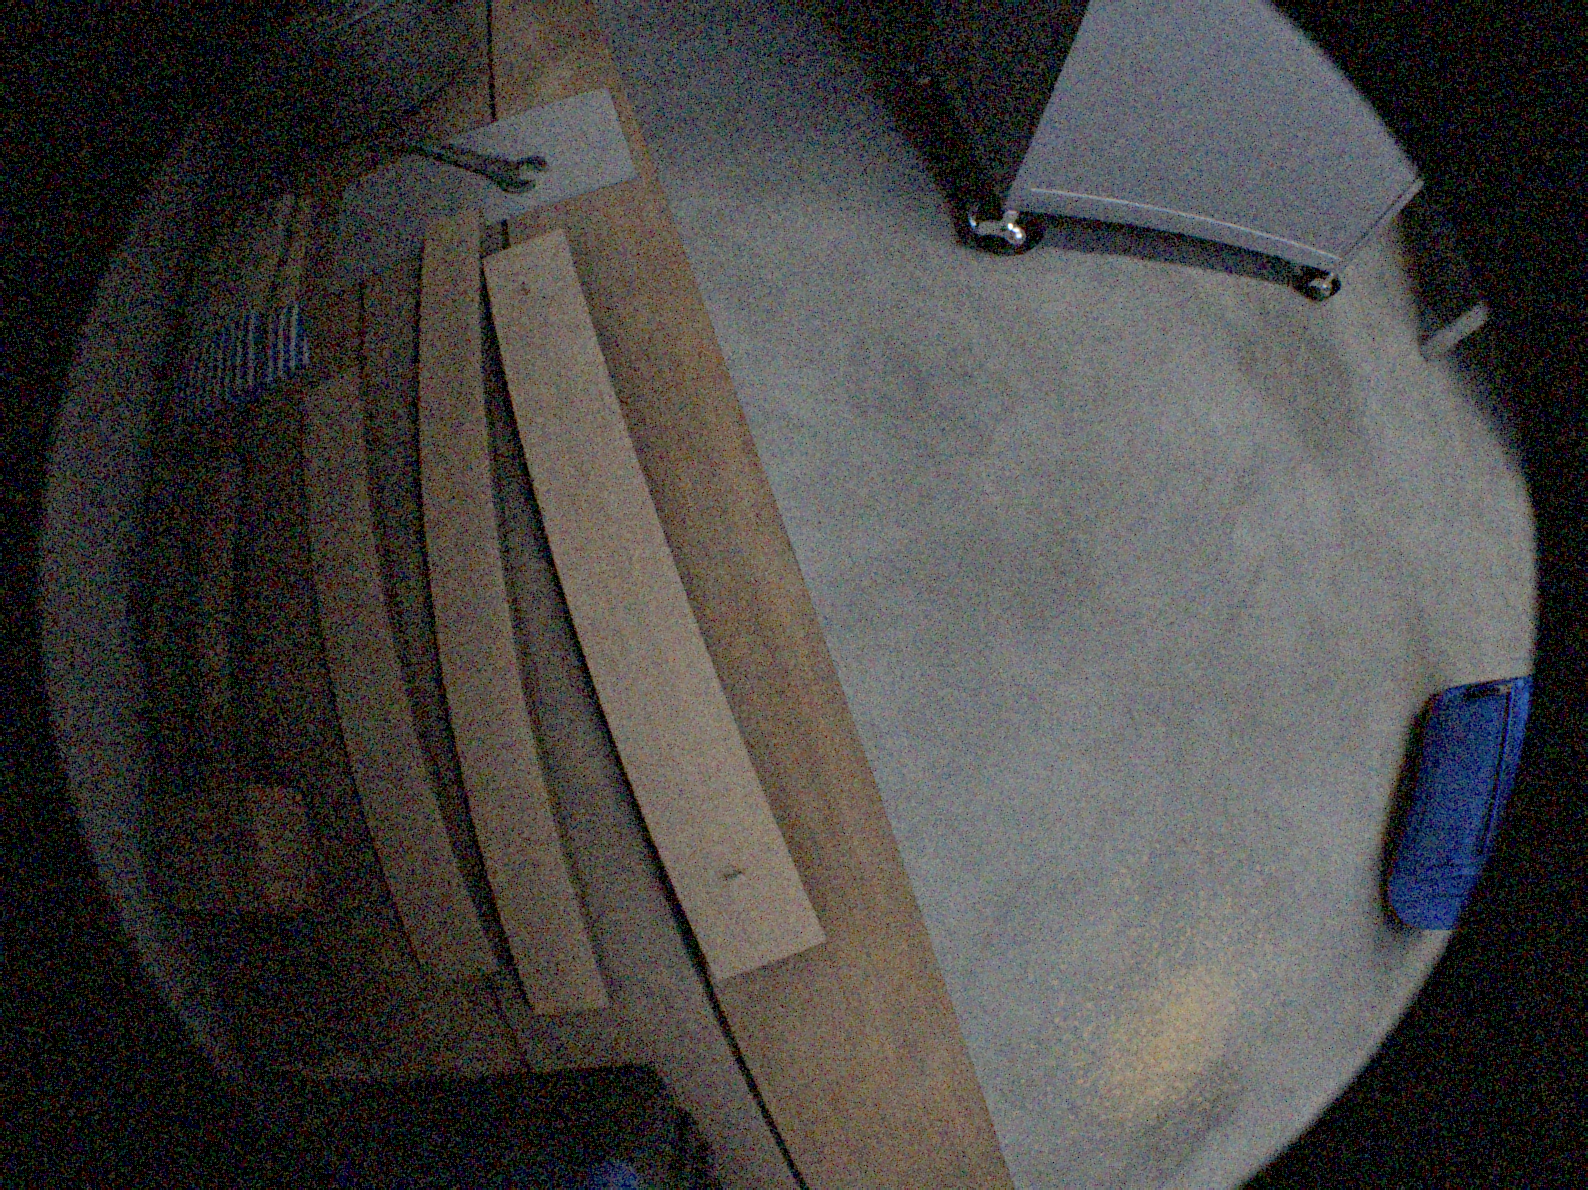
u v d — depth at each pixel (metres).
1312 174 0.505
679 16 0.833
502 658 0.337
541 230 0.433
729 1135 0.296
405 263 0.423
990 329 0.687
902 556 0.618
